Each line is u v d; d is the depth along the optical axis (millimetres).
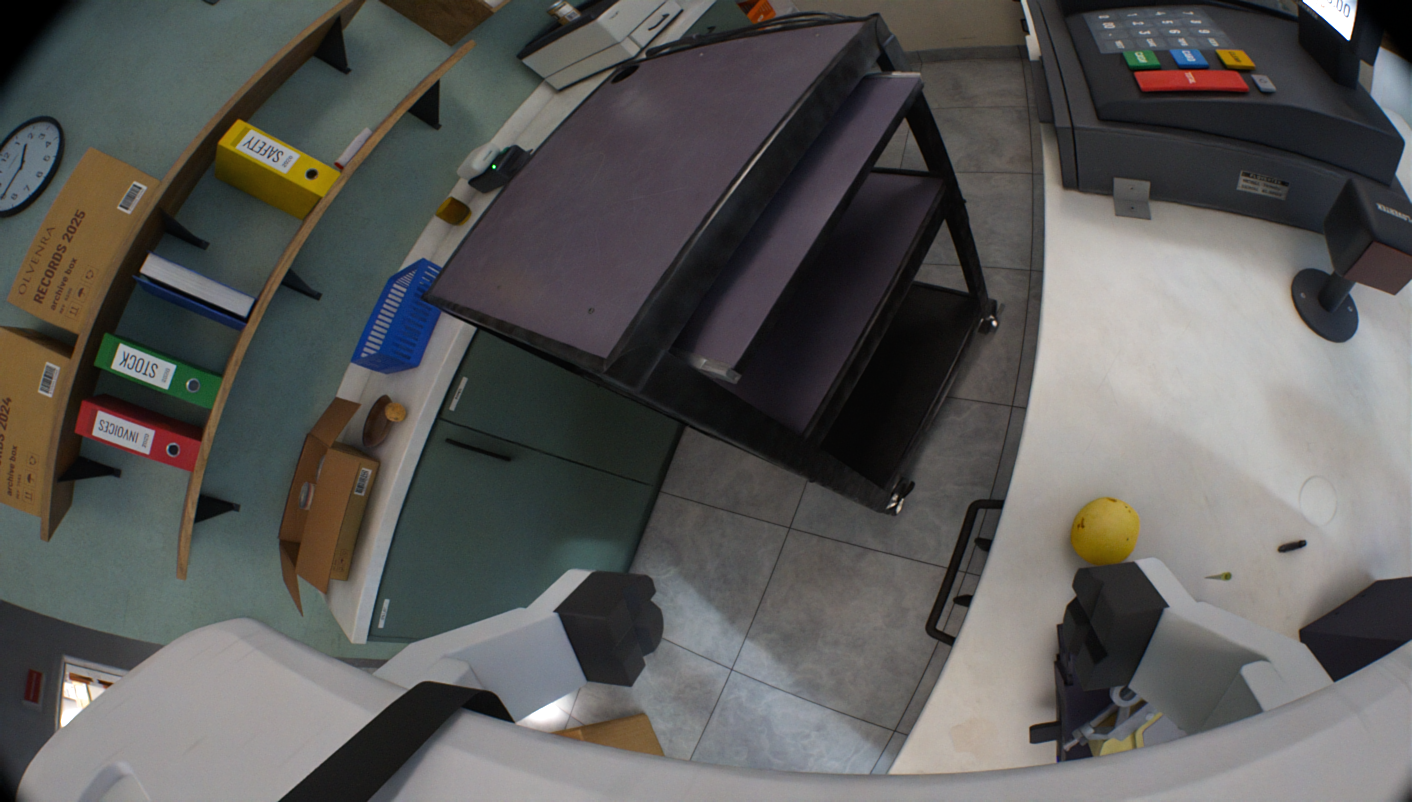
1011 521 359
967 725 314
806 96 456
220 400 735
